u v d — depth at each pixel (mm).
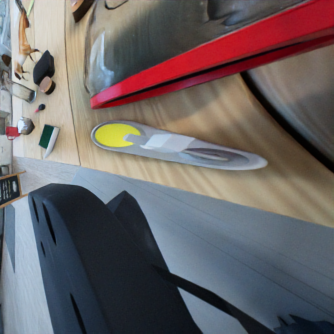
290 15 91
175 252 209
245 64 130
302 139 133
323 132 128
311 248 165
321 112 129
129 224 99
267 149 136
